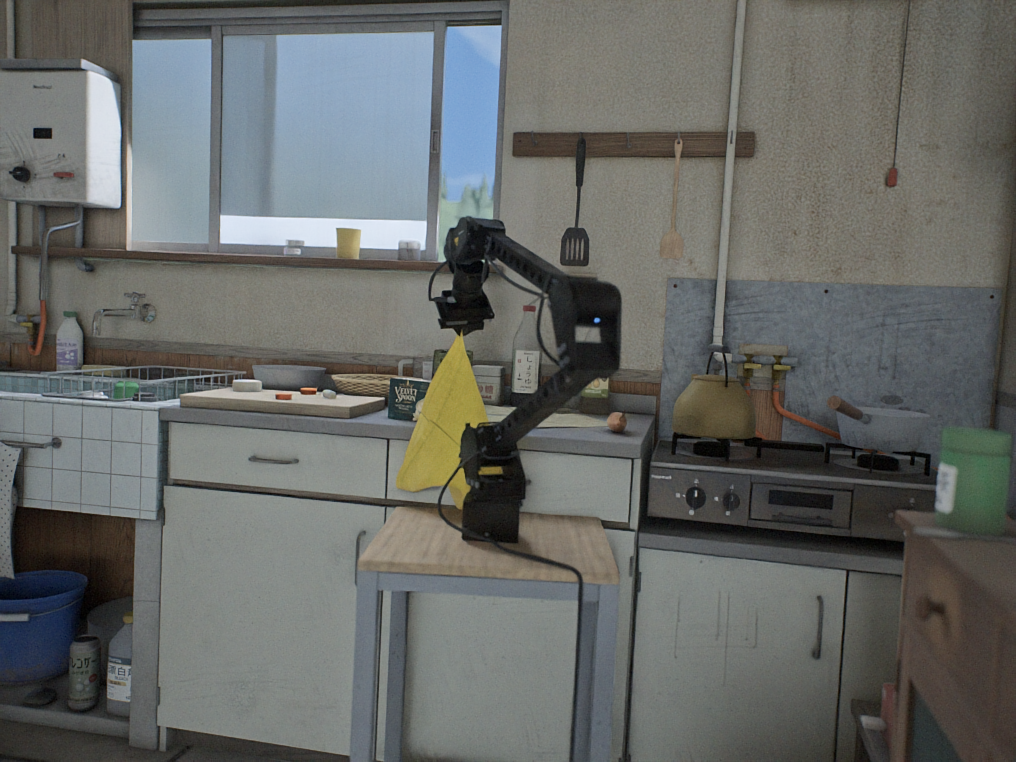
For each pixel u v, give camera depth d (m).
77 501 1.932
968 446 1.013
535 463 1.714
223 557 1.881
